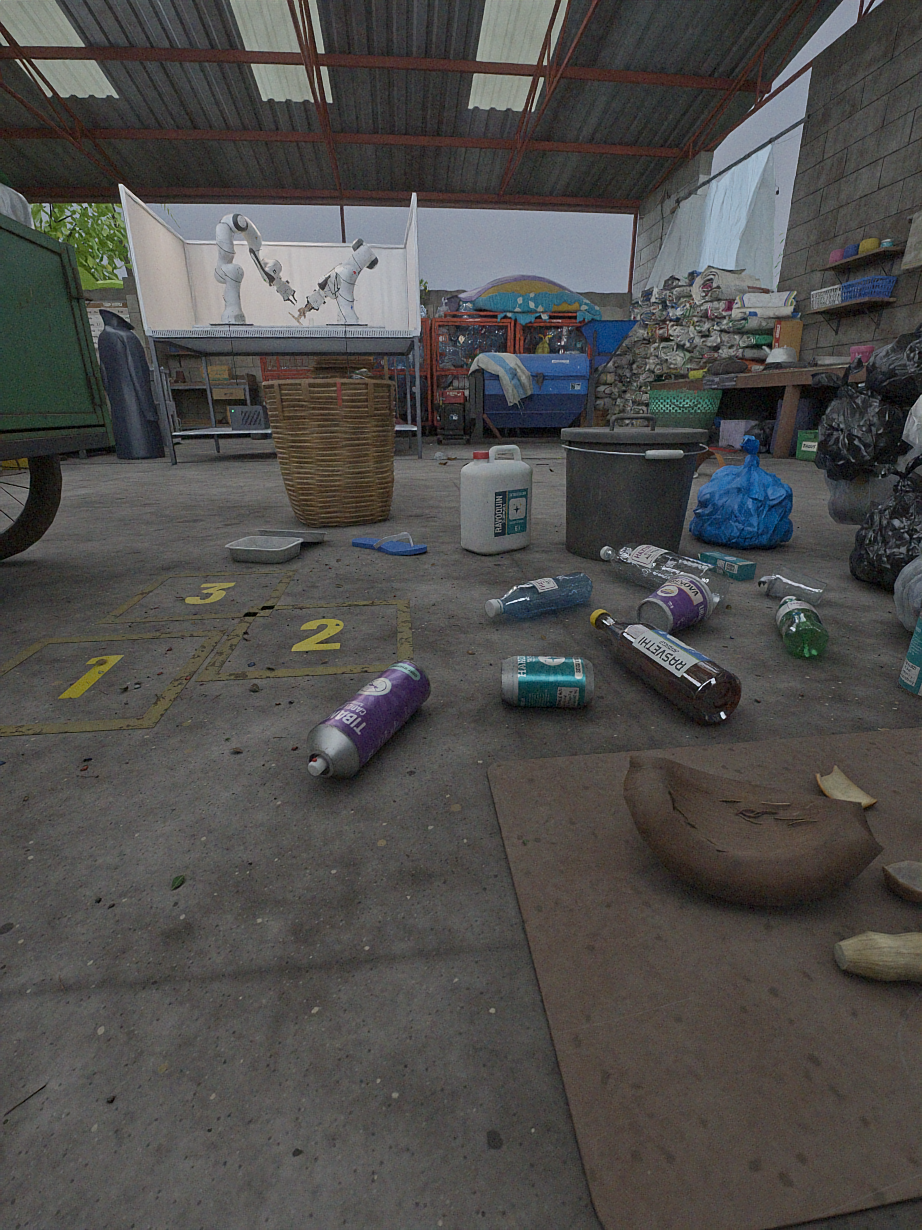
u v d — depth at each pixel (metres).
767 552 1.439
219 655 0.857
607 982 0.360
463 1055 0.322
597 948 0.384
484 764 0.591
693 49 5.225
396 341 4.211
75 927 0.403
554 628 0.953
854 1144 0.274
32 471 1.311
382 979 0.367
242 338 3.736
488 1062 0.318
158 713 0.693
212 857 0.469
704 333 5.321
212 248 4.541
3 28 4.549
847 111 4.095
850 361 3.733
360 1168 0.272
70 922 0.407
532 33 5.010
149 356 7.162
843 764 0.578
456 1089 0.305
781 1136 0.279
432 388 7.521
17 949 0.385
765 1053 0.317
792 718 0.671
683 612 0.885
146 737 0.643
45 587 1.203
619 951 0.381
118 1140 0.282
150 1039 0.330
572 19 4.879
